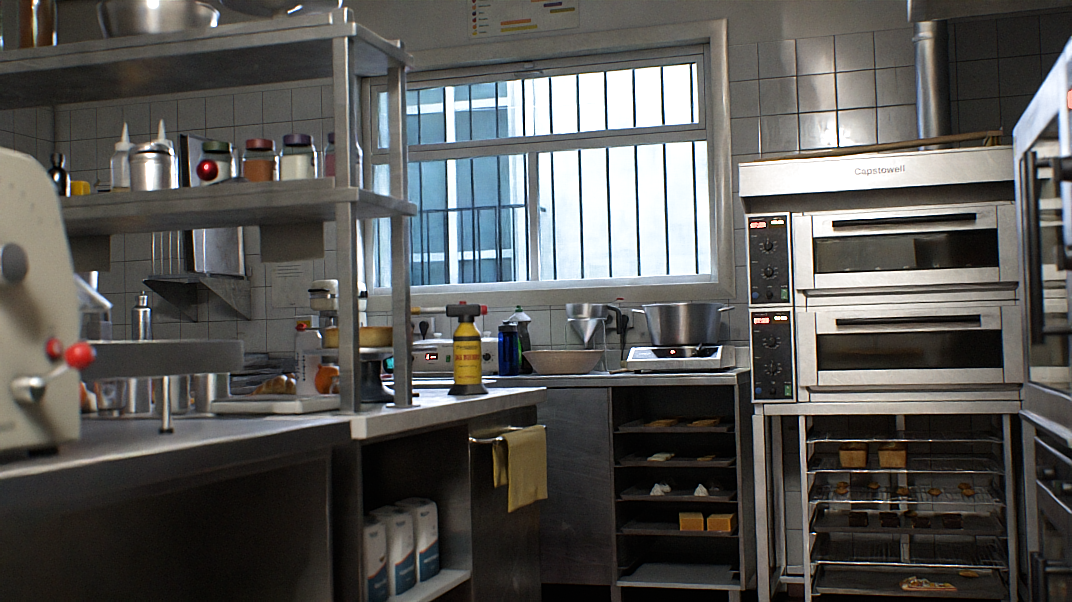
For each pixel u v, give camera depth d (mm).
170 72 2308
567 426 4136
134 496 1445
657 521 4333
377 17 5124
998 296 3671
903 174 3603
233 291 5114
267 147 2304
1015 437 4310
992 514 3984
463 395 2758
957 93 4409
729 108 4652
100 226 2360
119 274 5466
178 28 2272
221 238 5120
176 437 1637
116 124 5497
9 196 1318
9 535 1970
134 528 2050
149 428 1848
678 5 4733
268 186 2112
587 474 4109
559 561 4129
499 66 5037
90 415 2289
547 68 4978
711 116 4762
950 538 4365
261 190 2116
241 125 5303
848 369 3758
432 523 2519
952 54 4417
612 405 4119
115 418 2176
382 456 2645
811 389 3829
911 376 3701
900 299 3756
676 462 4027
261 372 4713
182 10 2269
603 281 4872
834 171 3664
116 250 5475
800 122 4574
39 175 1367
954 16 3650
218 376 2282
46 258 1373
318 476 1950
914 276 3708
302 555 1954
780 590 4461
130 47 2210
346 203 2070
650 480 4589
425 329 4932
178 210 2165
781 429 4480
